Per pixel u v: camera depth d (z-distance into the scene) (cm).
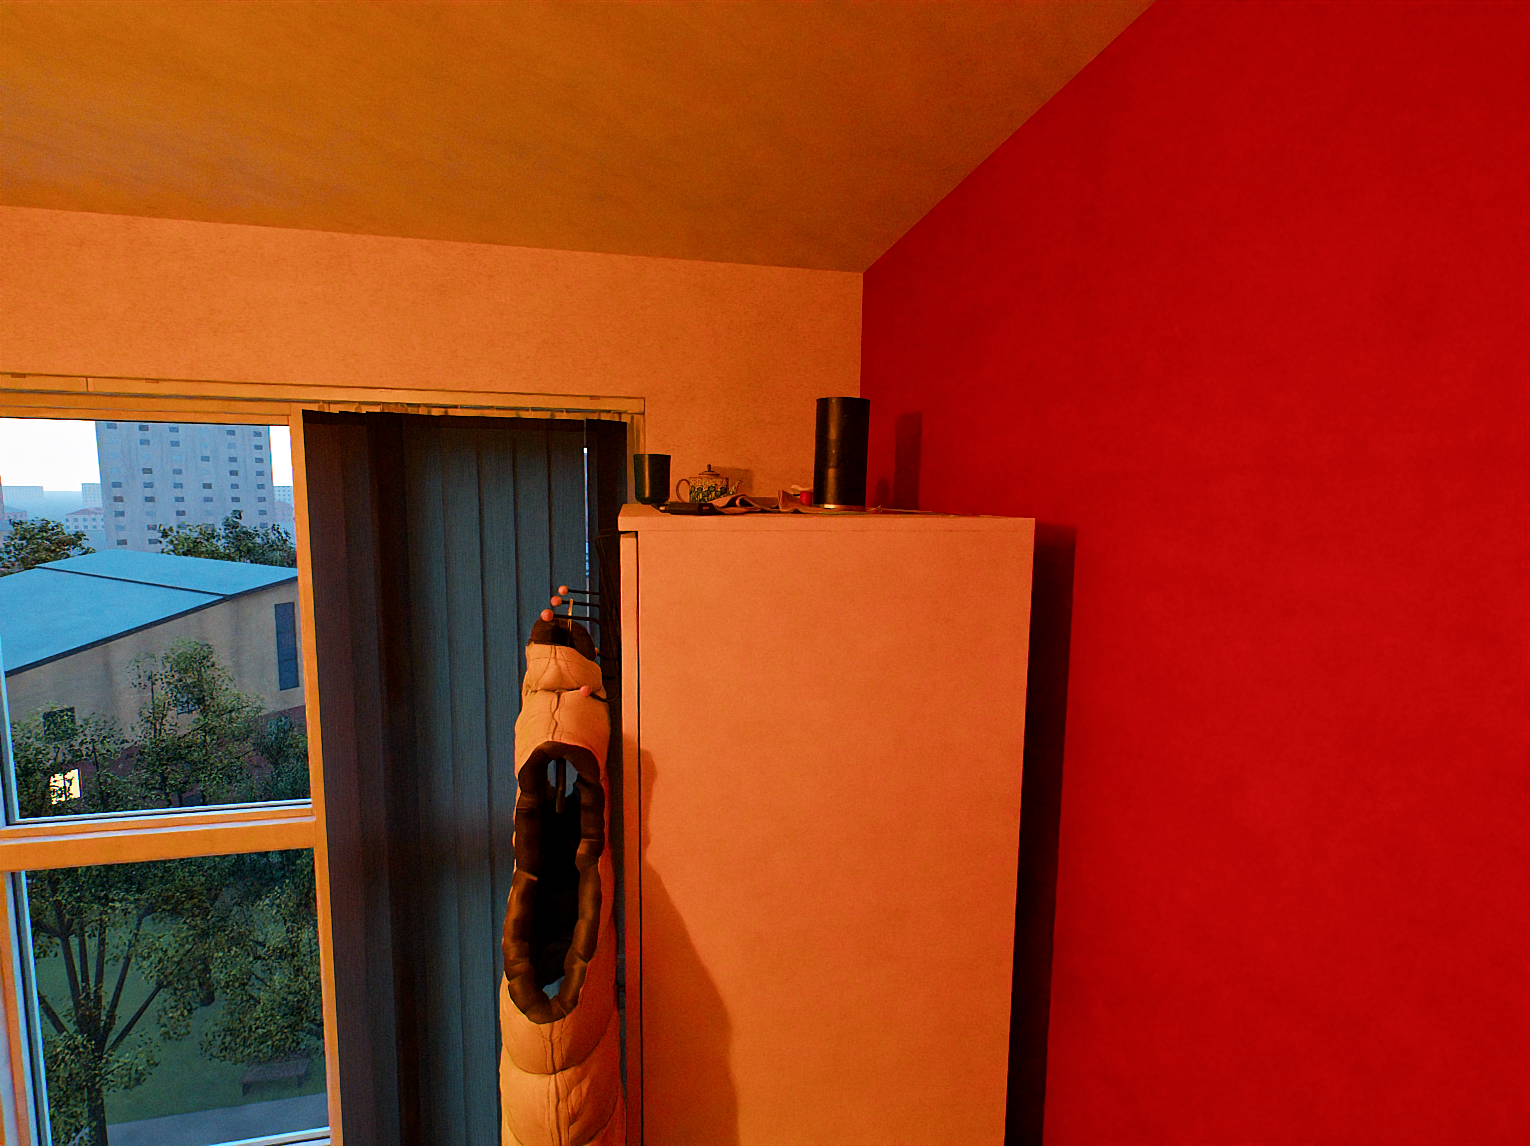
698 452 176.7
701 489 114.1
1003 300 113.2
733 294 174.3
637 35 87.4
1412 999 55.1
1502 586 49.2
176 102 104.4
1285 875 65.6
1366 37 57.9
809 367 179.9
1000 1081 97.0
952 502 131.6
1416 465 54.4
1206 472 73.9
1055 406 99.8
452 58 92.6
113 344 150.3
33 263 146.2
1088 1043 94.1
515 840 77.6
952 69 93.7
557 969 123.6
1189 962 76.9
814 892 88.5
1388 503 56.4
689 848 84.7
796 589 83.9
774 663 84.3
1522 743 48.2
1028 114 104.5
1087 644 93.3
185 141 116.1
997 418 115.4
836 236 154.6
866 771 88.2
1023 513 108.1
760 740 85.0
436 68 94.9
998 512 115.3
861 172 123.7
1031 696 106.4
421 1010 180.6
